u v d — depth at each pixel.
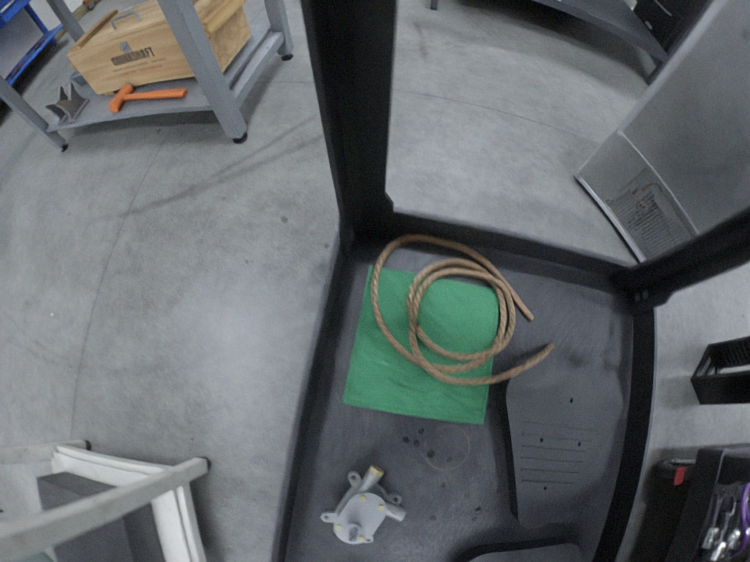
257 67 0.785
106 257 0.760
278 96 0.914
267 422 0.642
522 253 0.548
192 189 0.814
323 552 0.412
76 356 0.673
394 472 0.456
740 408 0.581
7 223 0.828
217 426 0.637
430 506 0.437
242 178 0.819
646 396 0.428
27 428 0.592
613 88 0.984
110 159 0.874
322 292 0.474
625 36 0.855
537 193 0.802
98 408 0.634
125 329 0.699
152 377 0.665
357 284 0.545
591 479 0.433
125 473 0.462
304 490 0.447
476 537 0.416
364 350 0.512
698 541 0.294
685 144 0.424
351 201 0.462
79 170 0.873
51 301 0.721
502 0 1.185
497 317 0.525
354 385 0.497
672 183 0.509
